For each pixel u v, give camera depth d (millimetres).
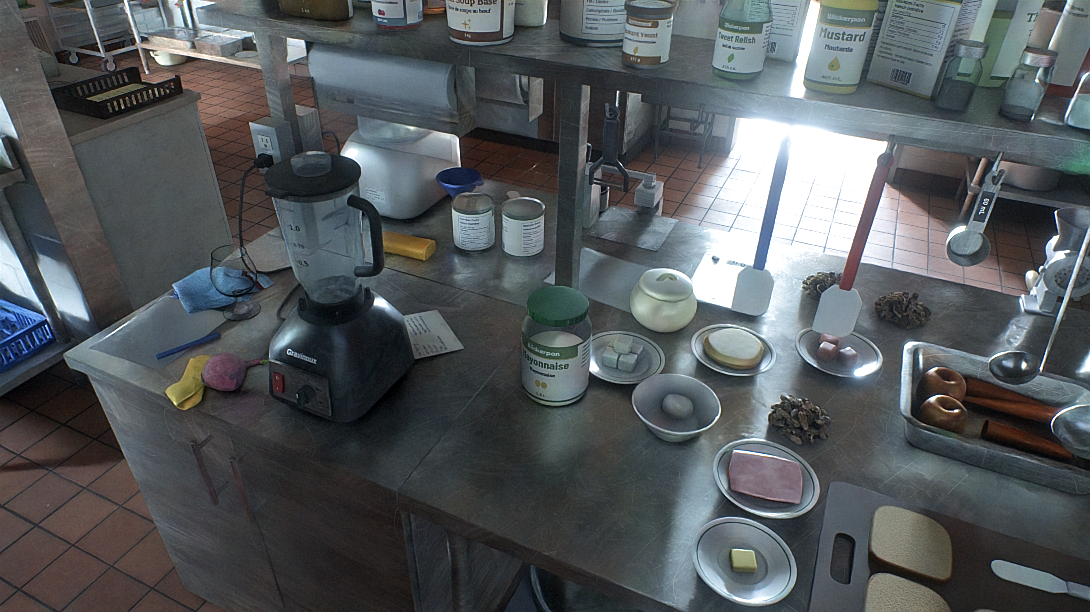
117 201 2499
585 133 1263
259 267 1640
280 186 1028
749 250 1754
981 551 1016
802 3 1045
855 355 1356
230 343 1401
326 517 1284
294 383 1181
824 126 1201
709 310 1532
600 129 4267
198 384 1267
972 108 925
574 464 1154
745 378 1344
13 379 2354
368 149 1746
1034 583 966
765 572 984
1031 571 982
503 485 1114
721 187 4200
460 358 1376
